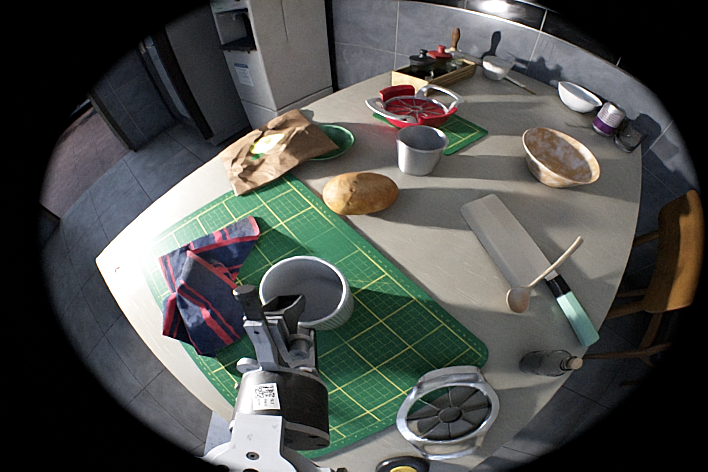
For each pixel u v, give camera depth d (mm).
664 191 621
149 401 752
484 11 535
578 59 506
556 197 427
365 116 522
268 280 249
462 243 383
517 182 440
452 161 460
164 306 289
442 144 404
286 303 242
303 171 447
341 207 365
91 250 1143
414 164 408
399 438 245
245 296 139
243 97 1205
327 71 1157
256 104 1208
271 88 1019
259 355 145
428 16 667
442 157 464
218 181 440
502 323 324
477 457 218
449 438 241
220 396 267
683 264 368
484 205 412
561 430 695
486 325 324
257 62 872
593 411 720
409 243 383
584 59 490
